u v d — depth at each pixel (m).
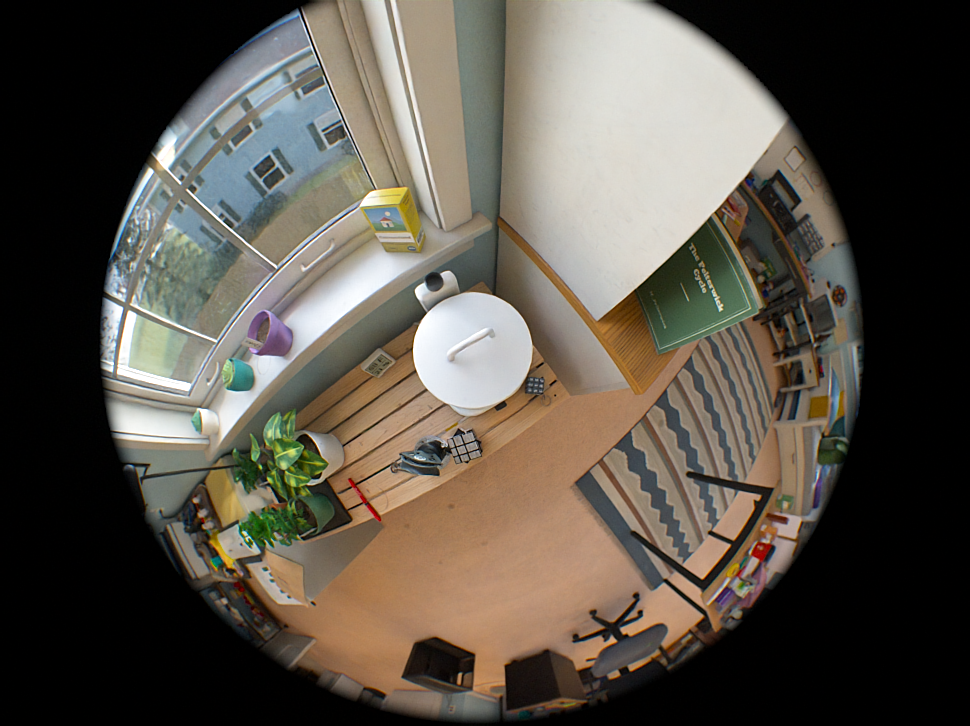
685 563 0.696
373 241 0.406
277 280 0.322
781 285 0.914
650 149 0.115
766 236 0.883
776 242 0.619
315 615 0.577
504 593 0.802
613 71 0.073
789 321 0.800
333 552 0.523
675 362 1.136
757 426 0.931
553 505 0.969
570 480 1.002
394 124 0.225
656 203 0.152
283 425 0.364
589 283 0.334
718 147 0.059
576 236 0.292
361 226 0.376
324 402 0.524
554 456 1.041
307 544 0.451
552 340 0.605
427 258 0.391
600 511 0.935
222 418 0.311
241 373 0.295
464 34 0.086
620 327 0.372
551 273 0.405
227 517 0.295
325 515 0.386
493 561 0.881
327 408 0.520
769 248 0.909
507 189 0.351
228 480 0.344
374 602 0.740
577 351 0.509
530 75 0.132
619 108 0.104
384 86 0.153
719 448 0.948
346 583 0.777
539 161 0.244
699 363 1.121
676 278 0.268
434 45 0.088
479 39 0.098
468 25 0.074
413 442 0.499
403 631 0.647
